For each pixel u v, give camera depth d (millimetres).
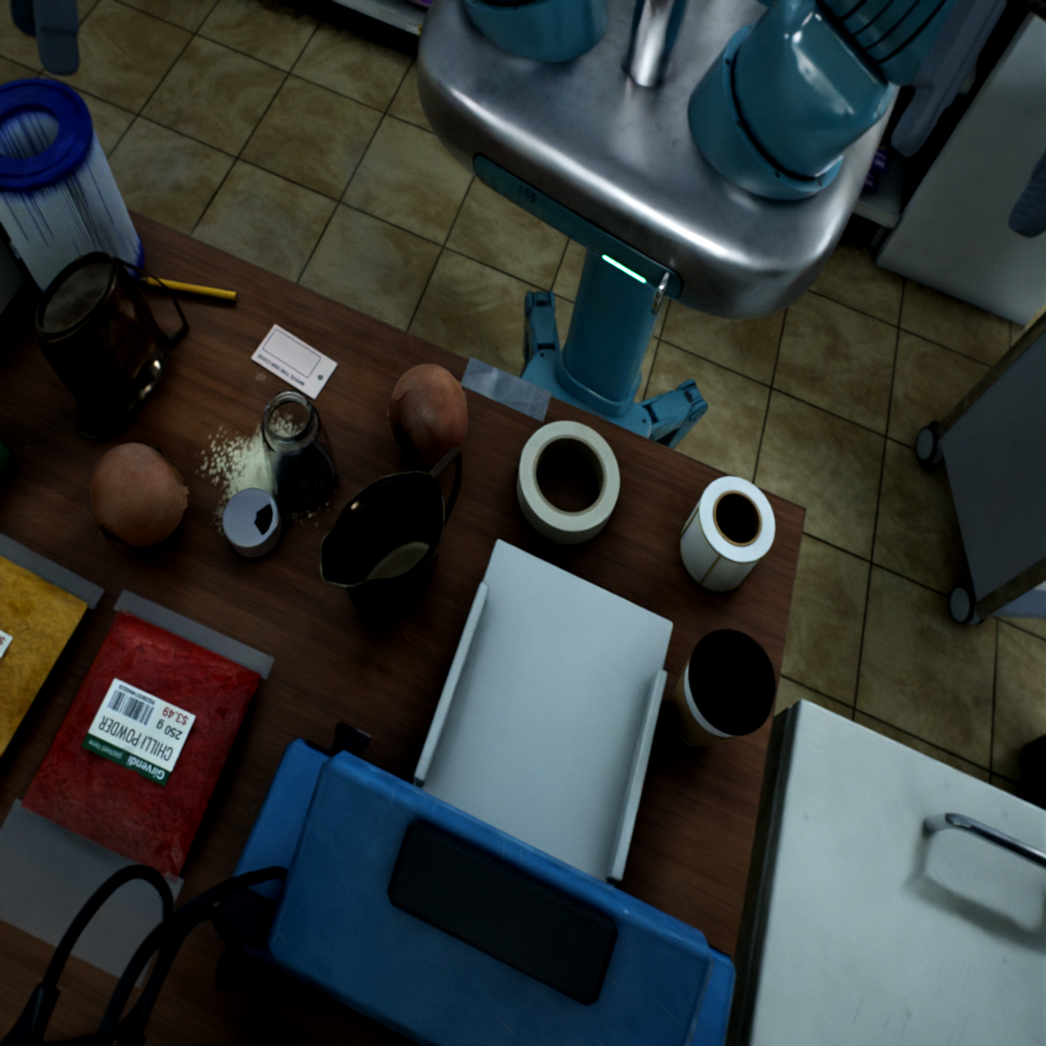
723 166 723
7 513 652
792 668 1631
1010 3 1713
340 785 468
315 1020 537
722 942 580
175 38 2154
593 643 616
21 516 652
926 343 1997
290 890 469
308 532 671
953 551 1774
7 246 693
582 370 1453
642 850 599
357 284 1898
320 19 2237
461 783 564
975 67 1746
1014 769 1595
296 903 466
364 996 461
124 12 2174
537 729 585
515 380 749
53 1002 349
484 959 459
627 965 454
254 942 475
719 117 709
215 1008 534
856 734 671
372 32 2201
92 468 674
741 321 1967
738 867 601
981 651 1687
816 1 628
